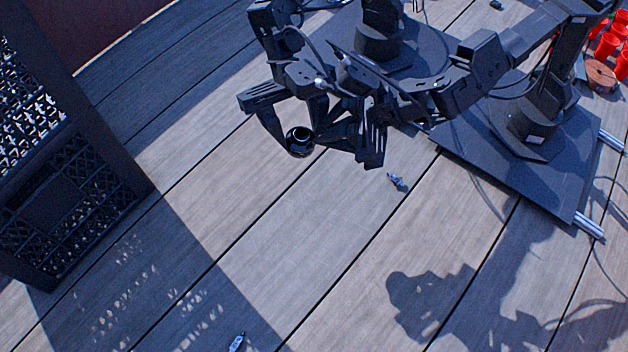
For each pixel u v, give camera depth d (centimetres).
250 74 98.5
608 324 59.4
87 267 73.1
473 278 69.1
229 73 99.3
